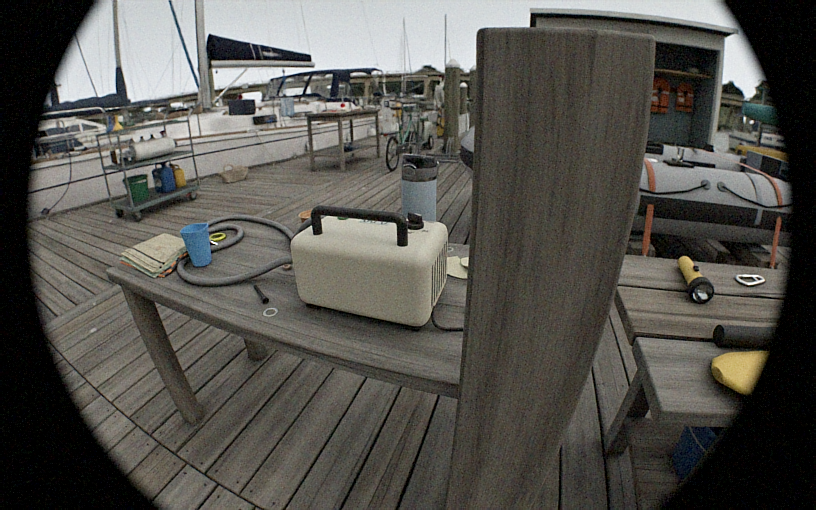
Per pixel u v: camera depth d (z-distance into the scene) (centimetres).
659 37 350.2
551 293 29.1
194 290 66.7
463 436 39.4
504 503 42.8
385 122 966.8
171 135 506.8
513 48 23.5
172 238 88.6
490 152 26.8
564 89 23.3
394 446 93.9
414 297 52.0
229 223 106.8
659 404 32.9
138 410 96.7
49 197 333.1
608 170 24.1
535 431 35.4
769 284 52.9
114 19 789.5
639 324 47.6
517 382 33.7
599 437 90.4
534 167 26.0
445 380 45.1
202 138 490.1
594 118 23.2
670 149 236.3
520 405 34.7
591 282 27.5
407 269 50.5
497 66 24.3
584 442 89.6
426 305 53.1
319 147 737.0
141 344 130.3
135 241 246.0
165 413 97.3
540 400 33.6
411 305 52.6
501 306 31.2
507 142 26.1
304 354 52.8
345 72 943.8
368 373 49.3
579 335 29.6
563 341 30.3
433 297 56.2
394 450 92.5
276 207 327.4
